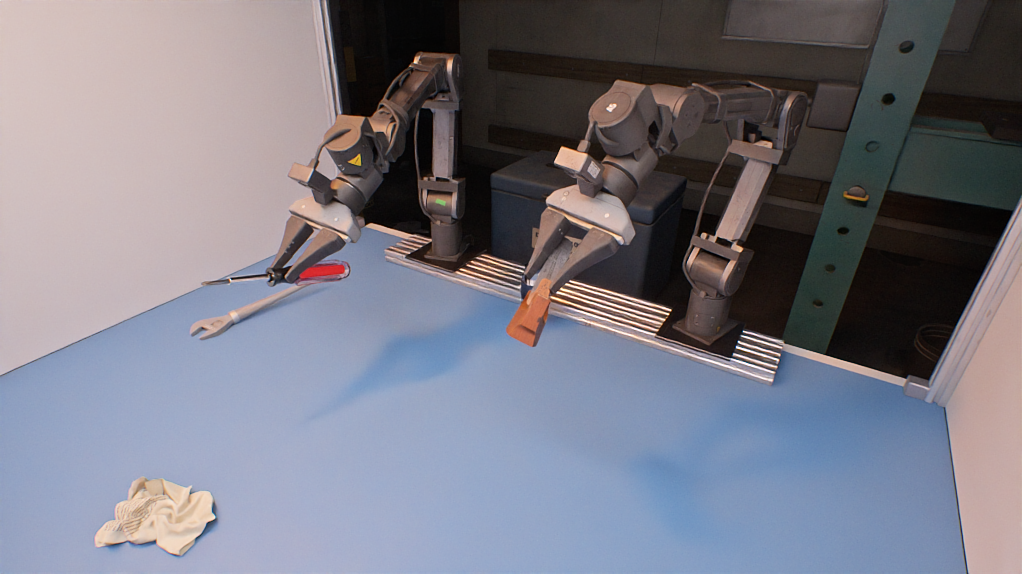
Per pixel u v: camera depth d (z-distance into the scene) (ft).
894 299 9.319
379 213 12.077
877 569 2.177
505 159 14.755
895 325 8.607
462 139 15.208
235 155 3.919
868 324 8.613
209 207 3.856
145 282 3.615
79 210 3.181
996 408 2.376
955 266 10.478
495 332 3.554
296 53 4.120
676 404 2.994
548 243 2.288
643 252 7.478
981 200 5.281
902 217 10.515
